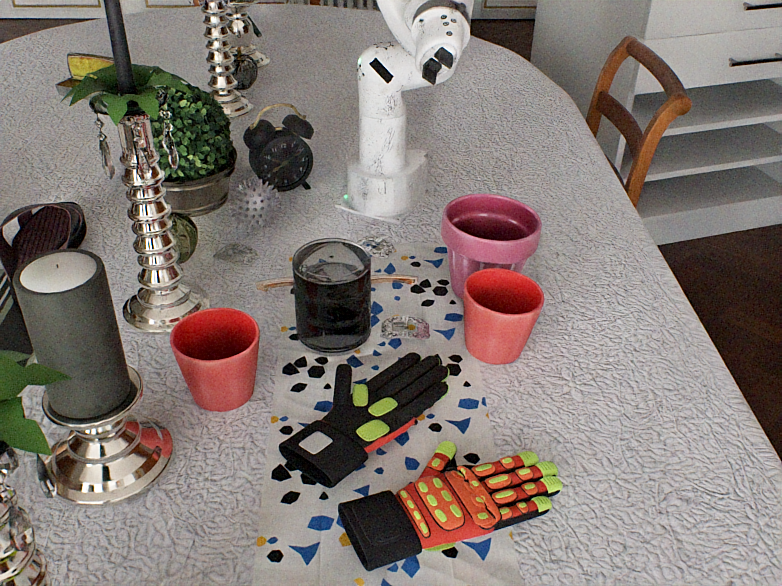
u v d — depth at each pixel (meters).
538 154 1.618
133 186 1.039
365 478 0.927
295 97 1.848
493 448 0.968
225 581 0.816
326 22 2.299
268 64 2.005
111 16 0.933
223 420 1.002
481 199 1.219
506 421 1.007
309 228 1.379
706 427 0.998
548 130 1.710
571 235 1.367
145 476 0.908
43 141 1.641
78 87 0.983
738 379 2.192
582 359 1.105
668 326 1.163
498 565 0.834
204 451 0.960
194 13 2.346
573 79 2.606
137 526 0.870
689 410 1.023
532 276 1.268
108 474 0.891
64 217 1.347
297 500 0.900
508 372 1.082
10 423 0.518
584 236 1.364
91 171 1.537
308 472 0.915
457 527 0.835
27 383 0.537
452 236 1.137
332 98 1.846
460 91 1.889
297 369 1.080
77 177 1.517
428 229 1.381
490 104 1.826
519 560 0.841
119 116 0.936
